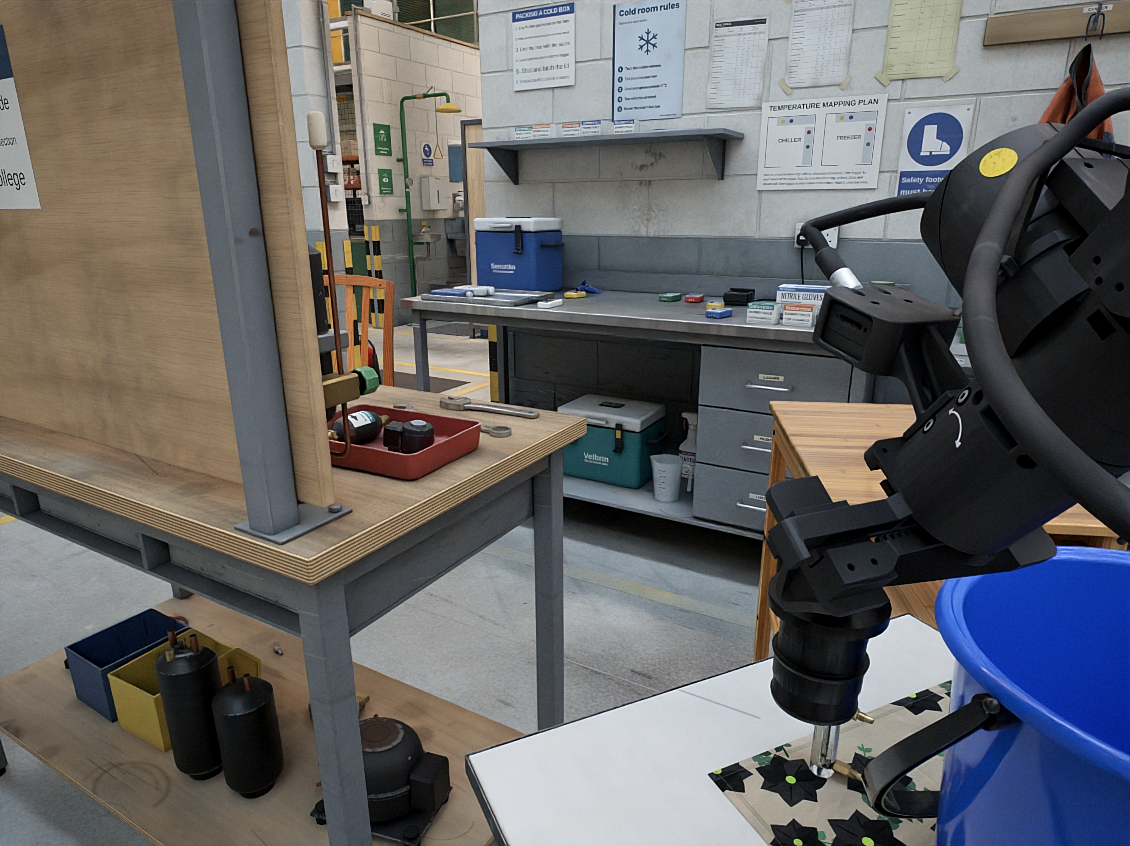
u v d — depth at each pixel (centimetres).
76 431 101.9
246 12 64.7
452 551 106.2
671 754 69.2
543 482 122.0
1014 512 26.2
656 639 214.9
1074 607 52.1
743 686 79.0
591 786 65.4
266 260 71.6
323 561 74.8
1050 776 36.4
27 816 152.9
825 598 28.3
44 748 142.5
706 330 221.0
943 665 82.4
